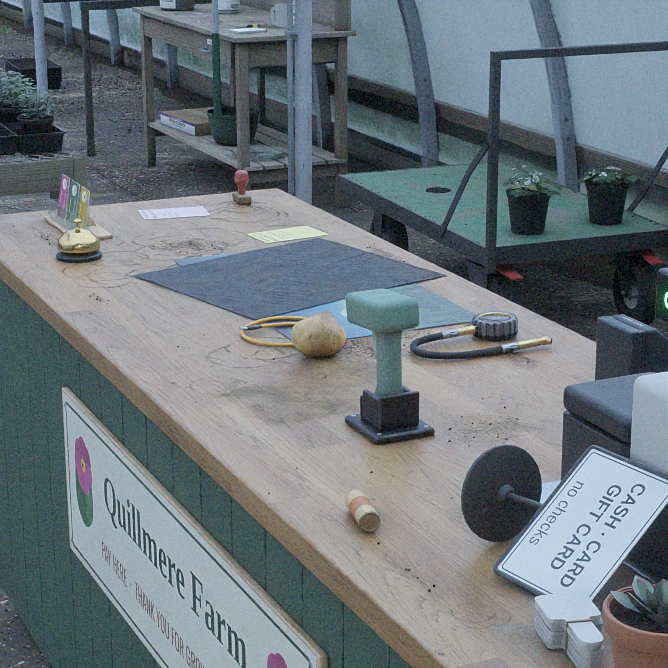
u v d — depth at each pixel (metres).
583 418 2.026
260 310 2.859
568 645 1.677
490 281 5.628
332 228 3.446
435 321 2.799
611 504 1.833
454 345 2.678
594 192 5.802
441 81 7.792
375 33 8.279
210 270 3.113
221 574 2.338
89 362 2.870
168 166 8.684
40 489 3.310
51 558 3.298
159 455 2.573
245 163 7.486
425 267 3.145
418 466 2.177
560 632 1.686
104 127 9.792
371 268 3.125
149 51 8.515
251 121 7.948
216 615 2.380
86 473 2.929
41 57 9.351
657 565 1.844
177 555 2.511
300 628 2.114
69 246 3.176
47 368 3.140
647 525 1.792
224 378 2.521
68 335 2.818
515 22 6.961
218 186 8.207
